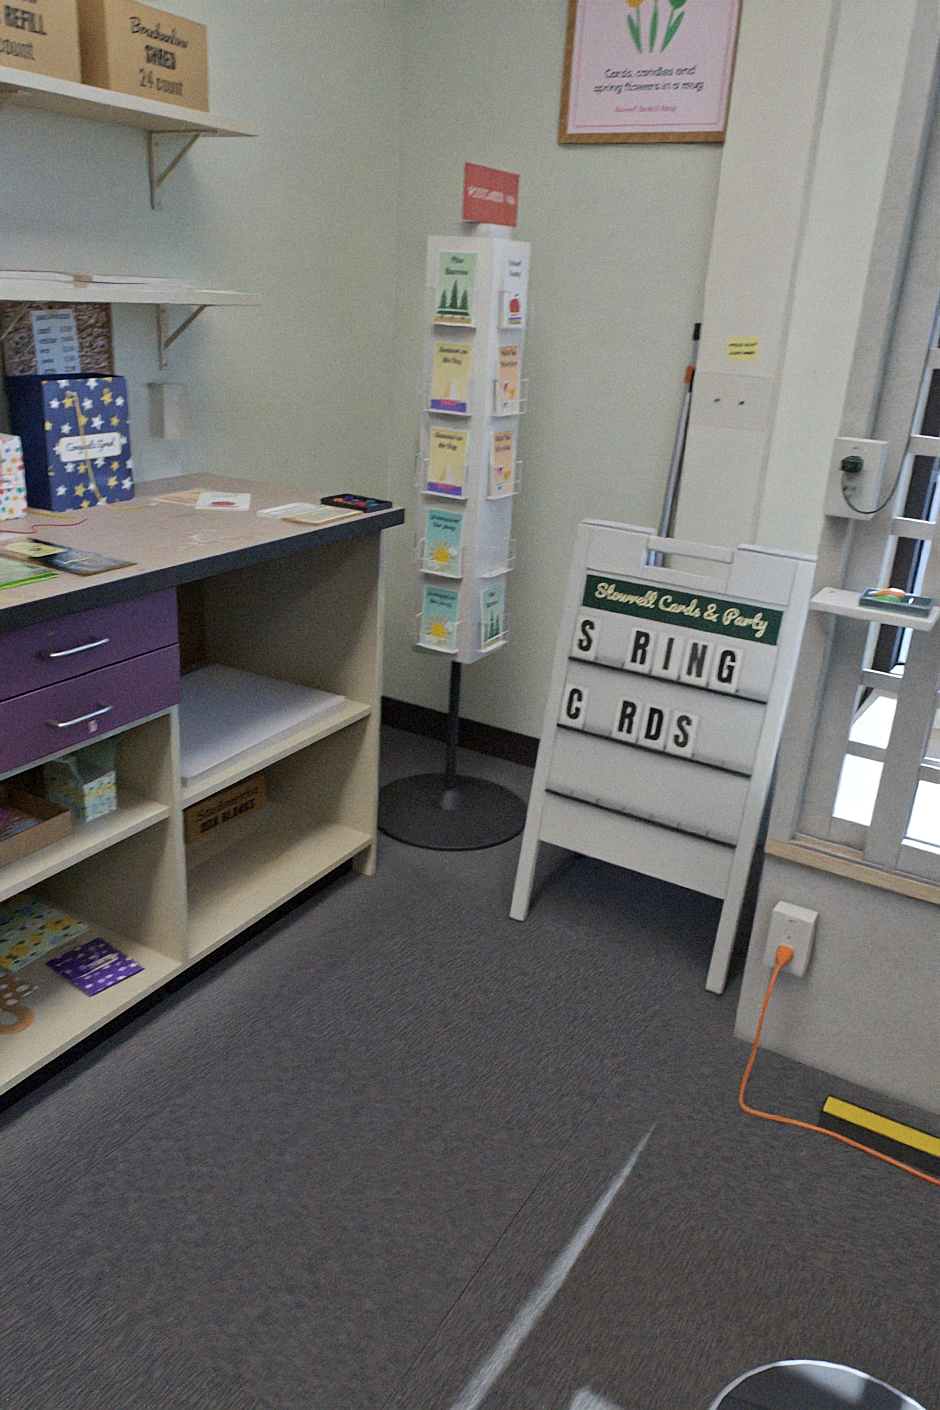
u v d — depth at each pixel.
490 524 2.568
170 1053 1.960
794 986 1.992
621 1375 1.425
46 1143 1.744
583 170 2.630
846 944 1.914
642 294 2.643
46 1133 1.764
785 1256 1.617
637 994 2.203
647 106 2.503
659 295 2.622
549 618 3.041
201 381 2.445
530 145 2.679
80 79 1.795
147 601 1.714
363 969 2.231
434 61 2.744
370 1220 1.637
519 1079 1.947
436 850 2.715
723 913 2.187
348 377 2.906
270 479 2.728
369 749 2.469
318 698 2.387
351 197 2.745
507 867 2.656
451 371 2.419
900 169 1.512
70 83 1.764
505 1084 1.932
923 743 1.733
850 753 1.844
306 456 2.830
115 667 1.688
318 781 2.582
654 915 2.487
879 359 1.596
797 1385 1.001
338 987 2.170
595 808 2.308
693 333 2.578
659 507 2.778
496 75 2.673
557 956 2.313
